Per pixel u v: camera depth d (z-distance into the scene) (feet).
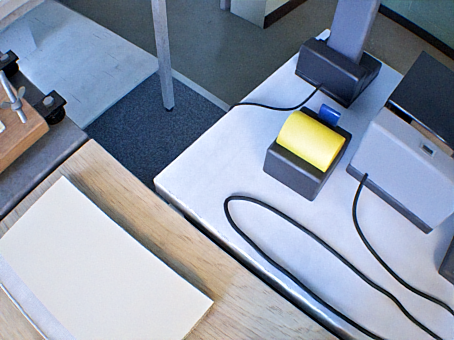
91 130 4.596
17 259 1.160
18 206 1.332
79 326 1.062
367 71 1.567
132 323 1.082
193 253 1.273
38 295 1.102
